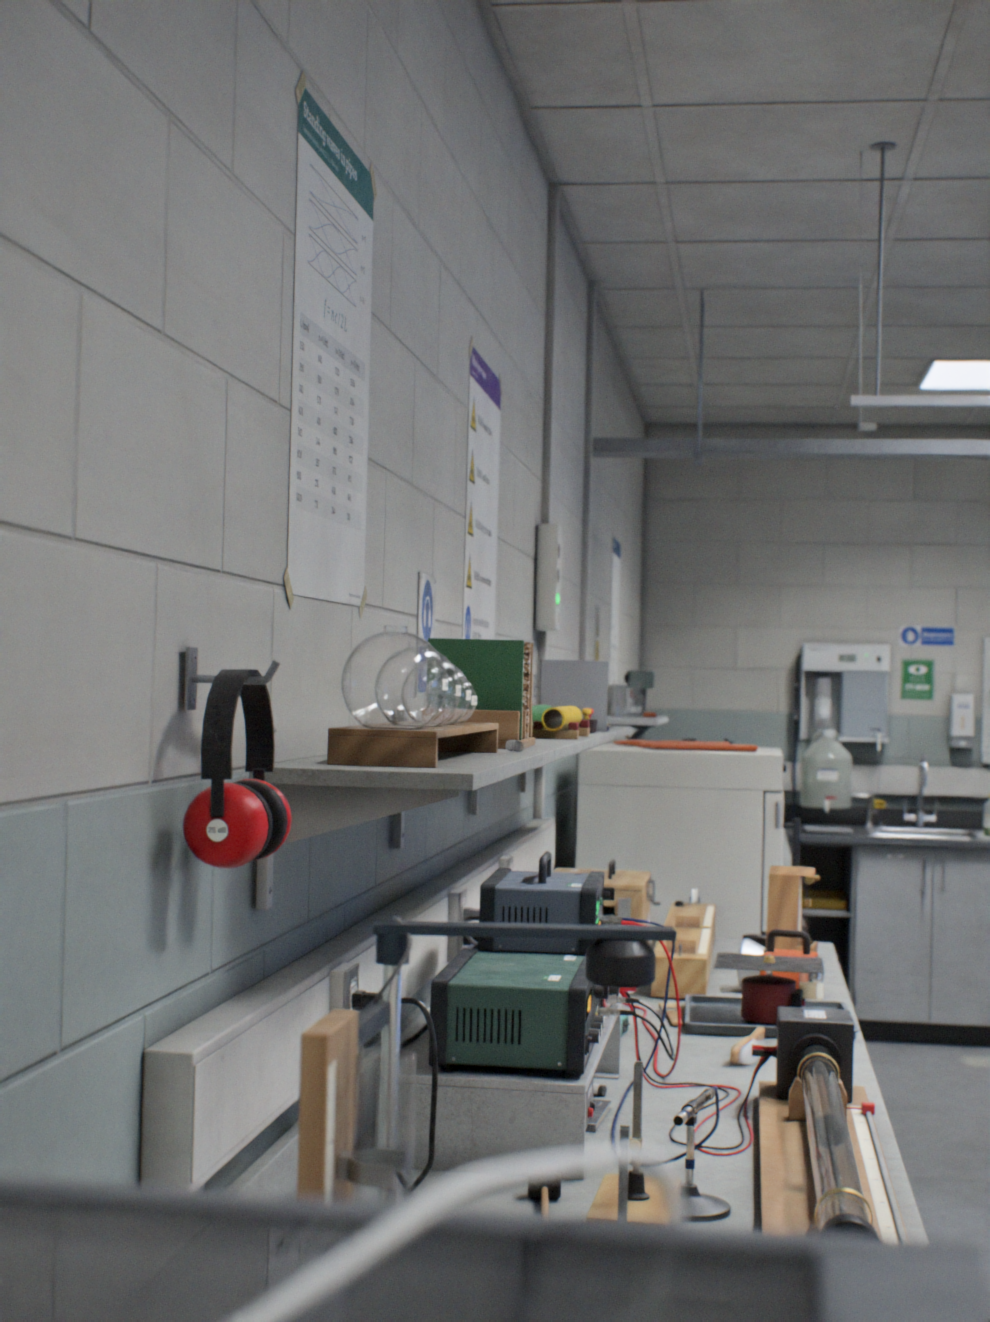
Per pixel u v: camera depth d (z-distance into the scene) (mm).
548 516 4581
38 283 1359
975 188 4565
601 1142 2478
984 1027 7906
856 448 5728
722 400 8008
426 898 2833
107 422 1510
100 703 1509
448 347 3159
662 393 7859
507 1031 2321
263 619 2006
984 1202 5462
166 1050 1634
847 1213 1759
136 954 1613
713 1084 2844
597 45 3616
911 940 7880
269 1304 338
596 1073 2896
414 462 2870
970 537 8523
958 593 8527
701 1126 2584
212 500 1807
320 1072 1137
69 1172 1464
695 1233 408
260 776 1785
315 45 2177
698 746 5073
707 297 5913
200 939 1802
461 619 3370
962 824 8484
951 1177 5736
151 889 1650
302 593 2170
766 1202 2123
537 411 4459
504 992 2323
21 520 1338
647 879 4058
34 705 1370
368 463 2530
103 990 1532
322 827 1977
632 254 5352
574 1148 2288
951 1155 6011
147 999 1646
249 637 1952
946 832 8341
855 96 3885
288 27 2052
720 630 8683
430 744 1955
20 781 1347
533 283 4321
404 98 2722
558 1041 2313
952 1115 6584
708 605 8693
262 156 1958
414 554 2888
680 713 8704
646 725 5982
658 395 7916
